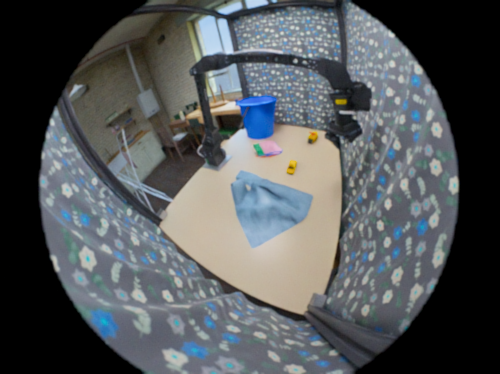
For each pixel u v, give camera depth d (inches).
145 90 74.32
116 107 55.43
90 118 34.67
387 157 6.47
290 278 12.41
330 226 15.49
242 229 17.94
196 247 16.95
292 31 13.76
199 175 27.78
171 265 9.74
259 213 17.78
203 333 2.94
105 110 46.15
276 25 13.47
